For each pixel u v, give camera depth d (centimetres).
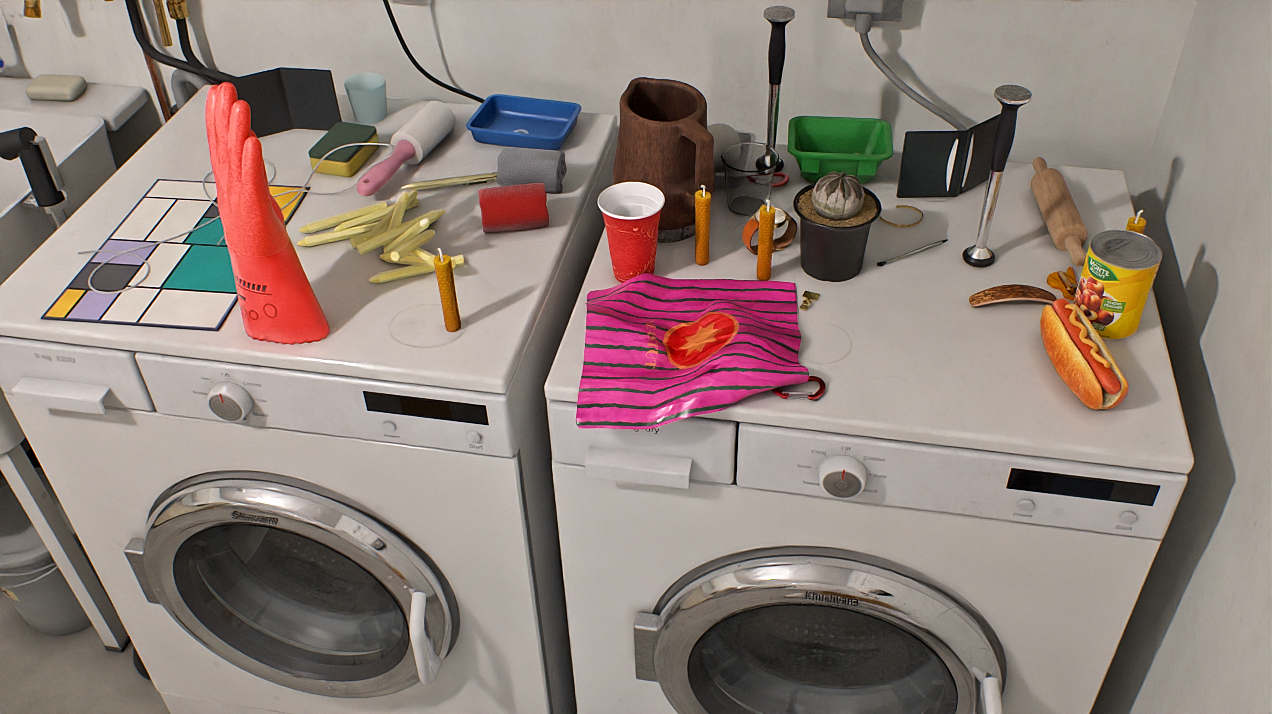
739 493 132.5
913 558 133.8
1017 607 135.7
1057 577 131.1
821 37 168.6
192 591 163.7
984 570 132.7
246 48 189.3
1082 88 165.9
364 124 173.8
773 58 149.6
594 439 130.8
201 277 144.3
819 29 167.9
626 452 130.7
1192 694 127.9
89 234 152.9
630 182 138.8
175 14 182.6
